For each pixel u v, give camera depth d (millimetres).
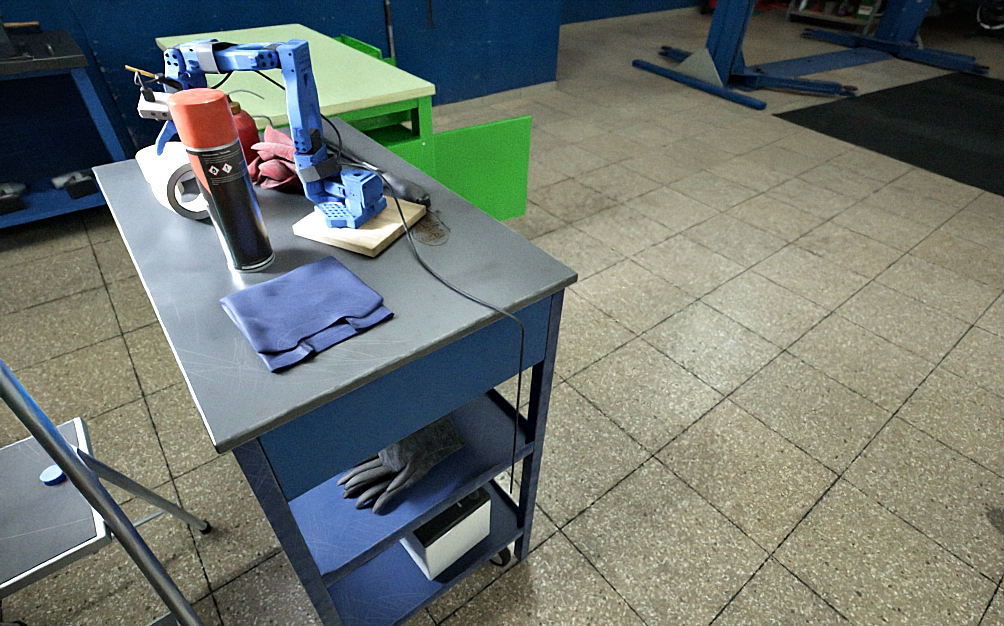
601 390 1810
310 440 608
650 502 1481
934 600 1289
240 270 733
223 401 554
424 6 3391
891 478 1557
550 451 1610
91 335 1971
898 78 5085
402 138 1770
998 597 1299
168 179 783
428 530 1051
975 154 3571
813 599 1284
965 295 2292
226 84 1646
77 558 693
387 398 654
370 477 919
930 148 3642
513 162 2122
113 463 1542
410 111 1750
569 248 2515
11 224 2293
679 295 2244
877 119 4104
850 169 3339
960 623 1250
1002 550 1393
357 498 928
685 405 1764
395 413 680
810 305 2210
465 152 1970
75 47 2154
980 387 1858
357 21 3184
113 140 2304
